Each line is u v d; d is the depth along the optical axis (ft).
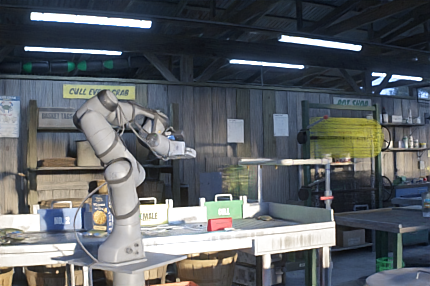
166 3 22.798
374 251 20.239
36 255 6.447
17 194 15.596
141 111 7.289
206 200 15.121
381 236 13.470
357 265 17.825
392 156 22.863
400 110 23.271
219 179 15.351
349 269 17.229
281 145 20.155
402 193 20.227
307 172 12.460
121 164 5.876
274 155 19.981
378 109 13.655
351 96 21.935
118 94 17.274
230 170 18.160
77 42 16.820
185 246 7.511
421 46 30.331
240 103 19.436
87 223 9.026
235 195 18.332
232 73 27.126
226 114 19.140
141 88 17.702
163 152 7.519
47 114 14.767
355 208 13.253
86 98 16.765
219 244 7.762
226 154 19.045
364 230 20.241
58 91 16.390
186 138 18.362
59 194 16.220
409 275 6.898
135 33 17.774
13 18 22.346
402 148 22.126
